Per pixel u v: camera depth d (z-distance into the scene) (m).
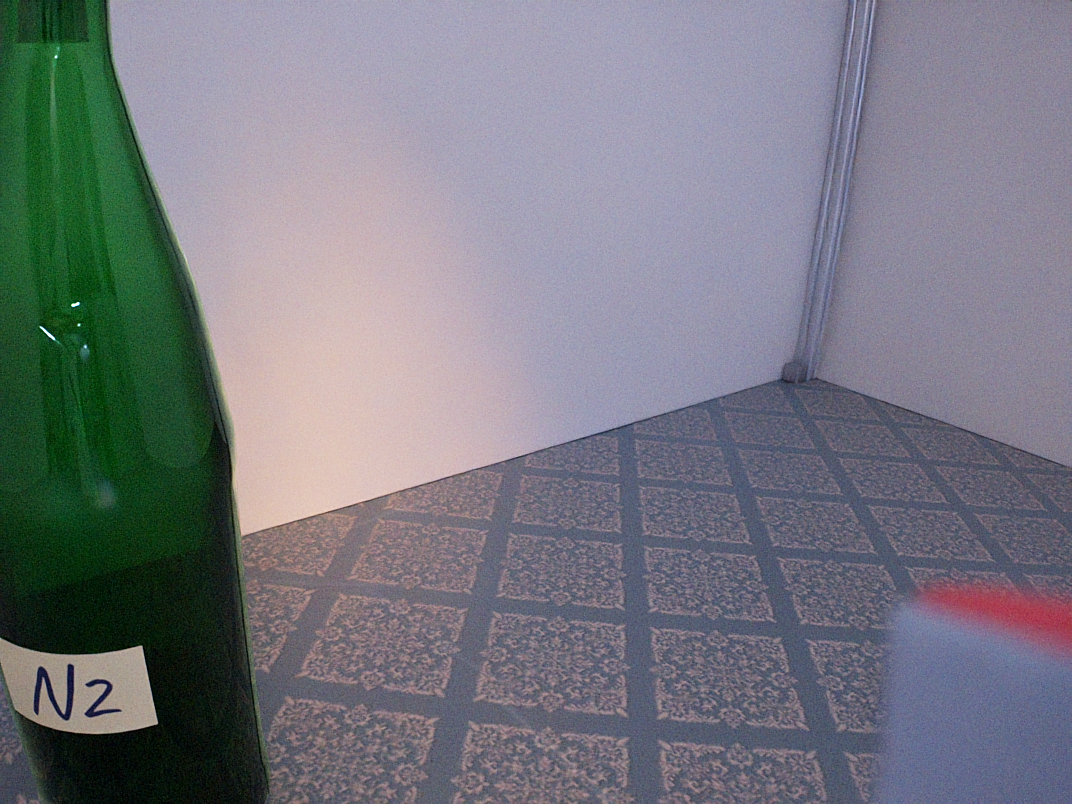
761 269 0.734
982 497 0.581
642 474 0.587
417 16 0.435
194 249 0.398
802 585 0.458
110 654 0.210
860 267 0.768
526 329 0.566
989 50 0.629
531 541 0.488
